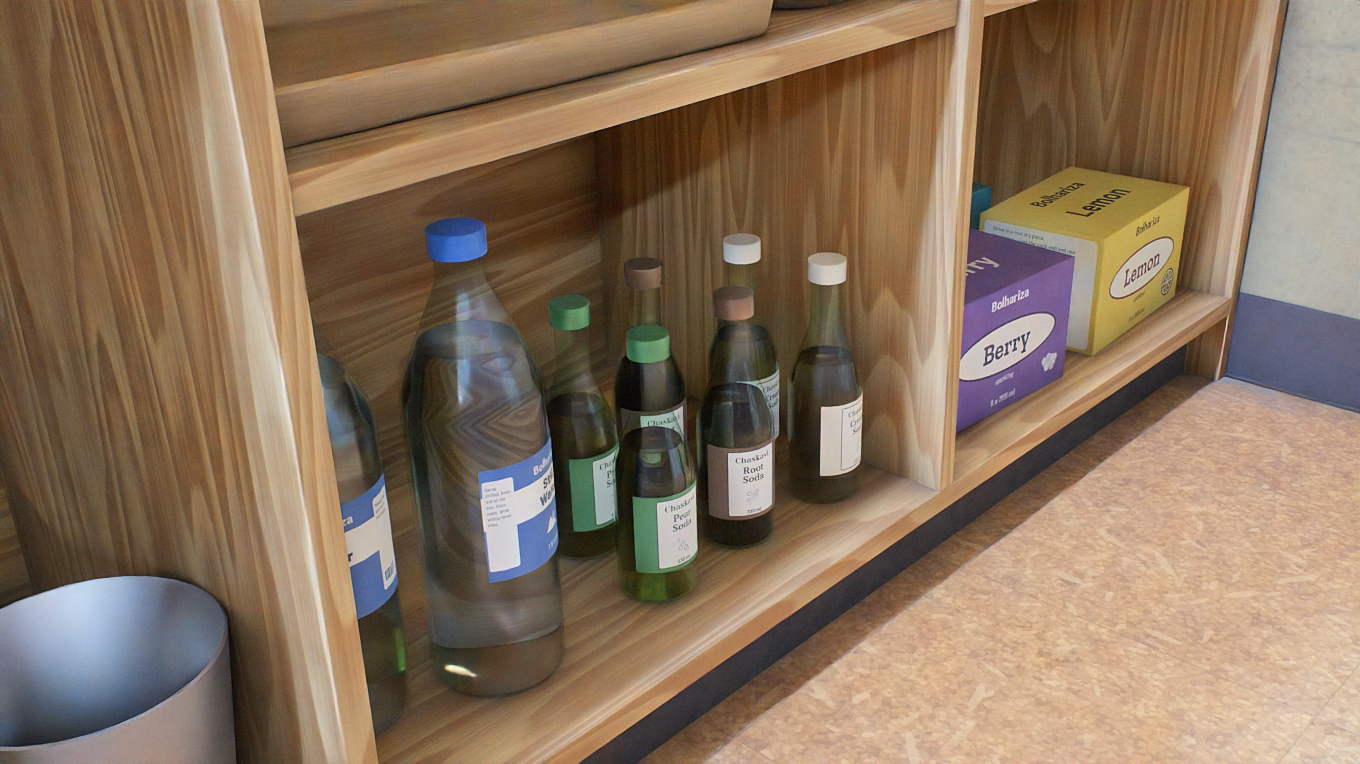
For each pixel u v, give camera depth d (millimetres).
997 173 1670
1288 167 1460
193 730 732
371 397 1196
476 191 1219
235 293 652
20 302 842
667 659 960
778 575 1051
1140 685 1084
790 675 1103
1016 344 1276
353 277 1148
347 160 654
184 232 666
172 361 725
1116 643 1133
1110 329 1412
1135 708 1060
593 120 762
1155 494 1345
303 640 731
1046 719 1050
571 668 953
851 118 1091
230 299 657
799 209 1159
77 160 719
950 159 1041
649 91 788
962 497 1278
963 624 1160
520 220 1266
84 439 848
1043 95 1595
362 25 901
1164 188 1475
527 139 731
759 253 1124
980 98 1652
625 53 802
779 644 1114
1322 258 1468
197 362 705
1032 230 1387
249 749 834
